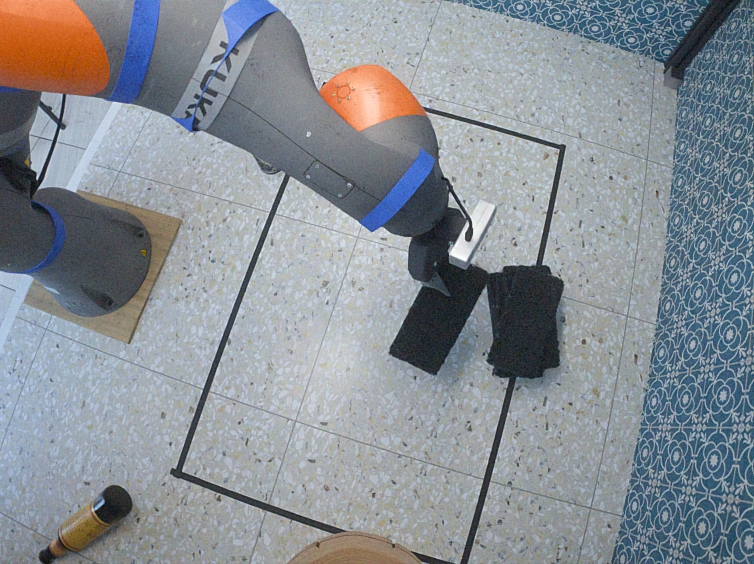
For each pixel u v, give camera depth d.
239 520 0.798
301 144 0.408
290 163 0.425
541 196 0.974
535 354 0.789
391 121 0.450
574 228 0.954
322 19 1.107
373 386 0.866
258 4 0.371
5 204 0.560
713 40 0.911
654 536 0.682
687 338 0.771
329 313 0.903
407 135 0.453
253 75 0.372
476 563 0.780
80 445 0.830
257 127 0.400
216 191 0.975
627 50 1.087
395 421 0.848
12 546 0.772
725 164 0.780
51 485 0.807
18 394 0.854
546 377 0.870
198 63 0.349
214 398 0.858
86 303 0.845
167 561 0.776
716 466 0.597
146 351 0.881
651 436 0.792
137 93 0.356
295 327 0.896
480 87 1.050
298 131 0.401
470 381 0.869
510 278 0.845
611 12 1.002
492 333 0.892
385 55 1.075
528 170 0.990
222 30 0.348
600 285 0.920
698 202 0.849
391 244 0.942
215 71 0.358
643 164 0.998
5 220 0.566
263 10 0.370
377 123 0.449
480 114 1.029
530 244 0.944
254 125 0.398
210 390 0.862
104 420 0.844
